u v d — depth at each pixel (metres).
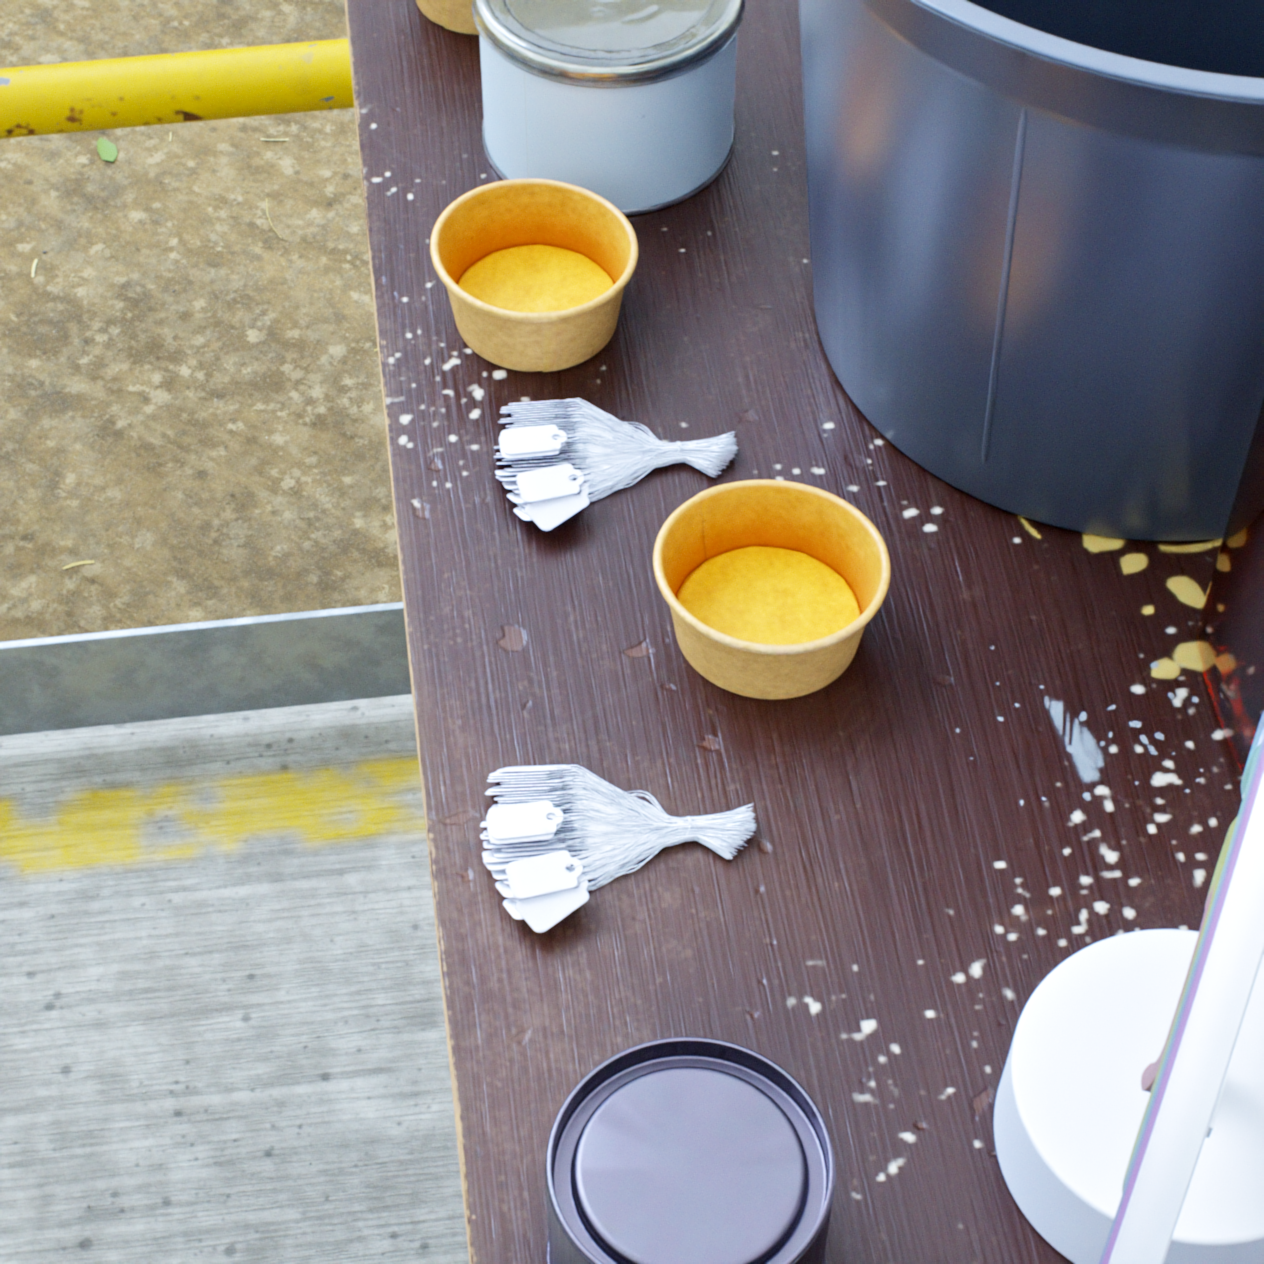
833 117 0.798
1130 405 0.794
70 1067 1.624
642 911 0.761
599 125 0.924
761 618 0.824
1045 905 0.762
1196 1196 0.662
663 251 0.947
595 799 0.778
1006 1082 0.695
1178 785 0.791
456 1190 1.570
